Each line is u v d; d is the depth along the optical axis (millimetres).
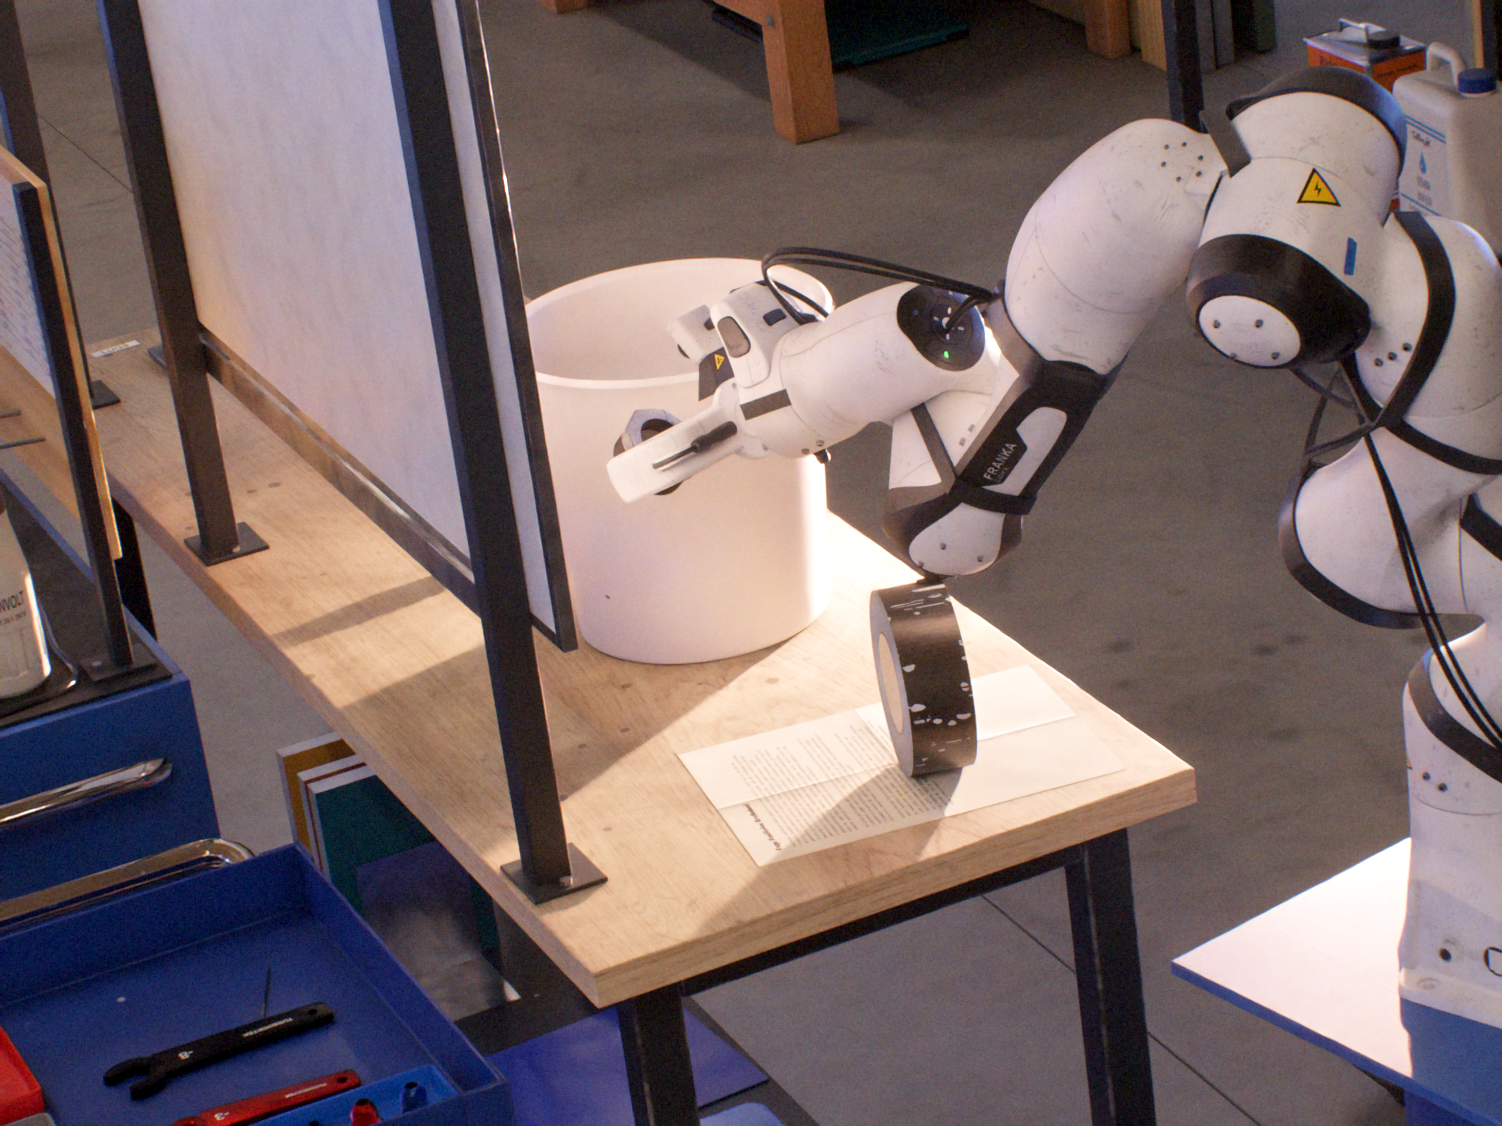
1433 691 2936
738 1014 4683
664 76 7968
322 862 4342
